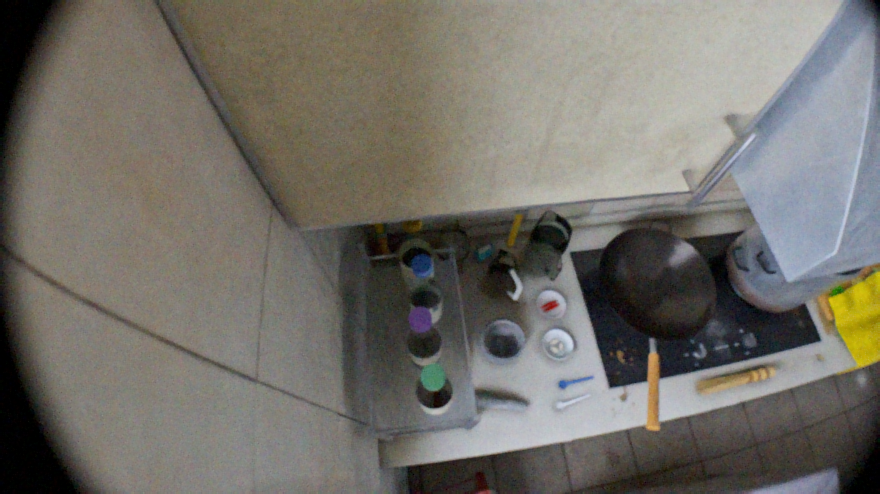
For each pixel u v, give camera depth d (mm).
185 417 224
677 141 432
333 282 678
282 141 351
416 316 585
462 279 1160
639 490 1243
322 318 581
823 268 401
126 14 197
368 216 478
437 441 949
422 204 471
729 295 1161
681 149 446
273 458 344
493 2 267
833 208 357
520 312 1118
